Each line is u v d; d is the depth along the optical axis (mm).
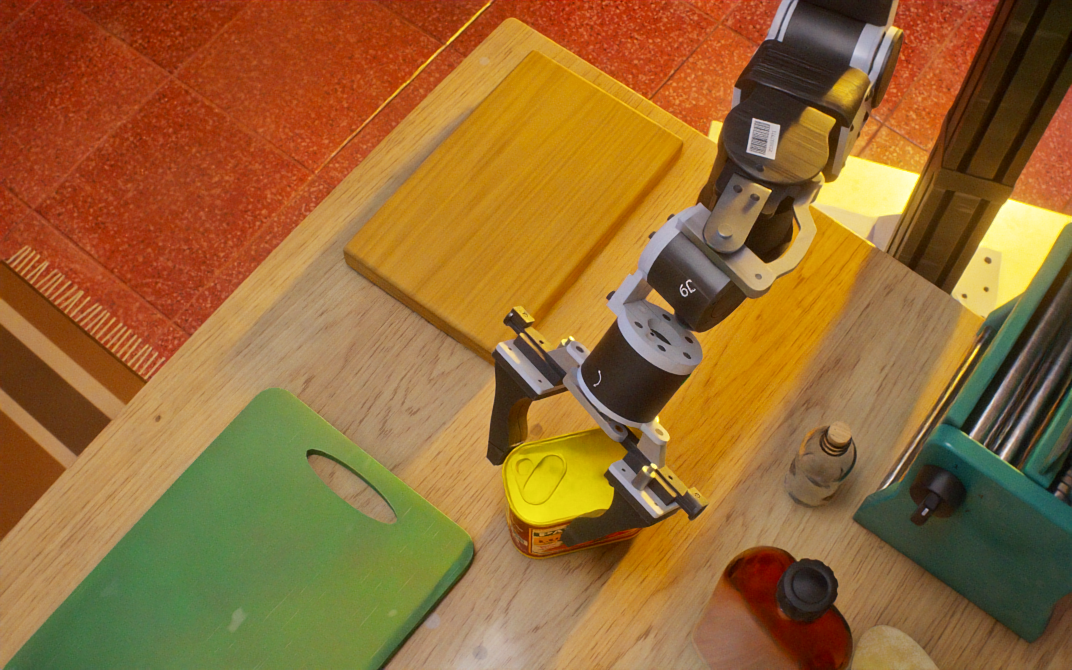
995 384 863
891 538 953
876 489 963
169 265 1922
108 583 926
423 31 2115
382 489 963
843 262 1066
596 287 1050
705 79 2087
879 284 1058
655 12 2142
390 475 968
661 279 797
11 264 1917
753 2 2158
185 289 1906
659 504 832
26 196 1967
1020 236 1429
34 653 902
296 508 955
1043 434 827
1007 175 1046
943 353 1034
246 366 1013
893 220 1282
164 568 932
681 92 2075
